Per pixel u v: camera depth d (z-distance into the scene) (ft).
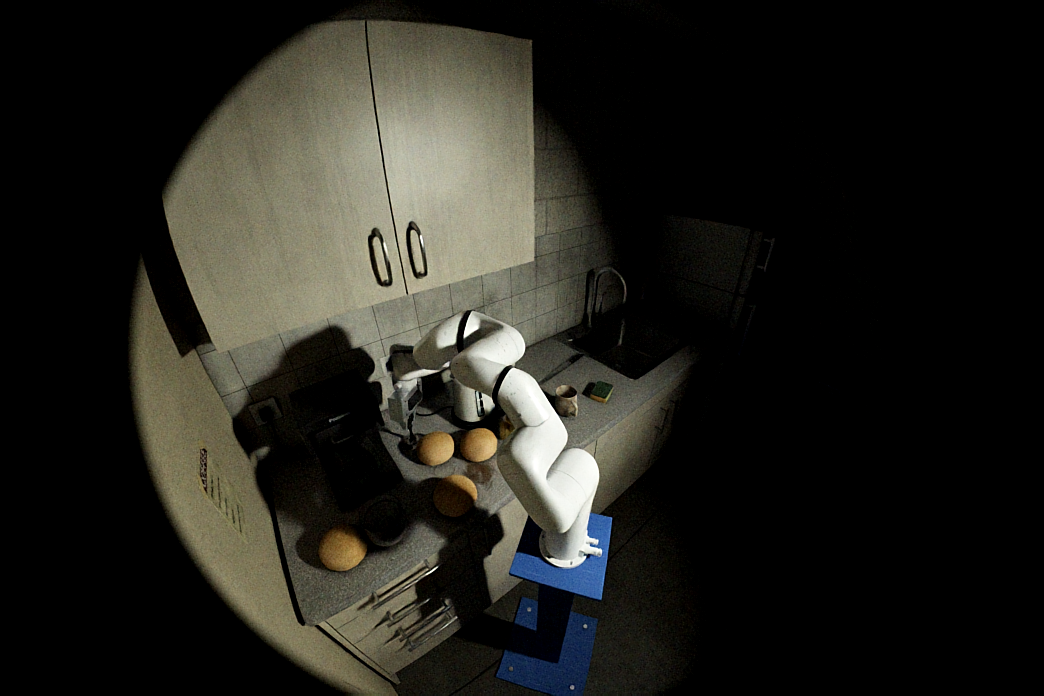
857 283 6.805
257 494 2.910
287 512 3.008
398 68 2.112
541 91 3.919
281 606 2.073
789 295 8.280
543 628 3.396
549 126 4.198
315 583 2.439
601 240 5.702
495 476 3.373
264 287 2.162
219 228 1.858
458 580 3.525
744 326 6.443
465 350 2.142
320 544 2.568
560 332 5.981
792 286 8.147
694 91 5.797
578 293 5.872
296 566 2.552
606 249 5.884
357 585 2.448
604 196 5.379
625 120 4.990
